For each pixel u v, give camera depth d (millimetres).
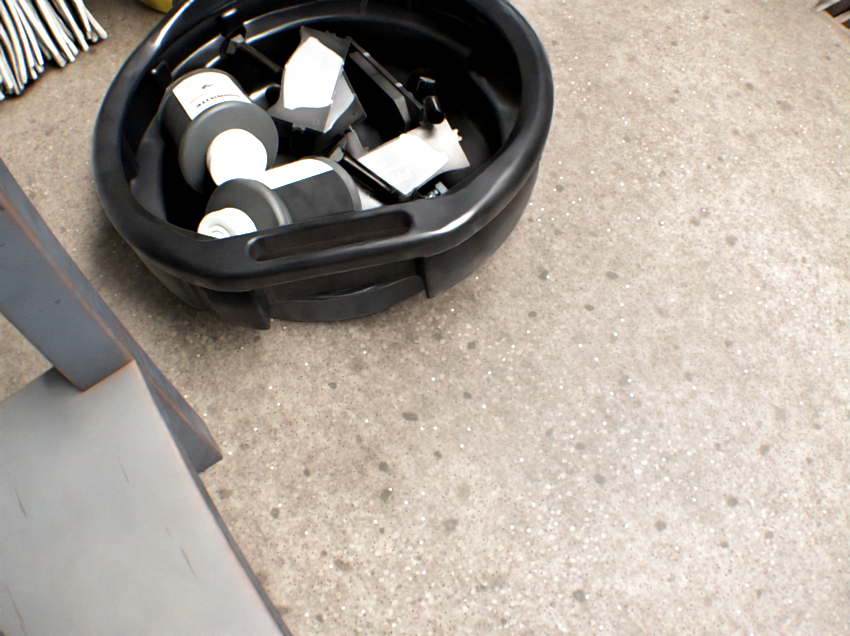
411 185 654
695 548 511
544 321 611
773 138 709
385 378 590
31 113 772
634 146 703
